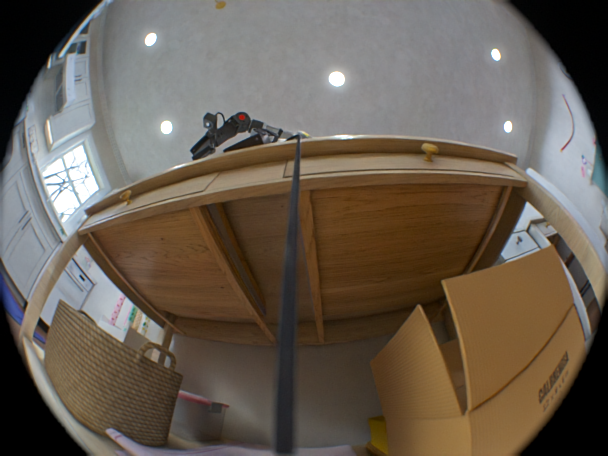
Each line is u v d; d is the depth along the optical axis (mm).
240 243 495
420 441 89
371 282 468
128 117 1562
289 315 68
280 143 344
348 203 322
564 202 365
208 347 774
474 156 322
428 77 1422
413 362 147
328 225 352
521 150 1670
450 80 1370
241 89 1633
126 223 339
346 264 420
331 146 340
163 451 100
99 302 954
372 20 1058
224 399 569
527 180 236
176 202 292
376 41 1241
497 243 409
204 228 332
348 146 339
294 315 69
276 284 609
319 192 309
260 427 475
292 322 66
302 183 279
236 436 430
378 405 505
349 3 930
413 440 102
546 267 102
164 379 251
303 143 337
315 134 2001
